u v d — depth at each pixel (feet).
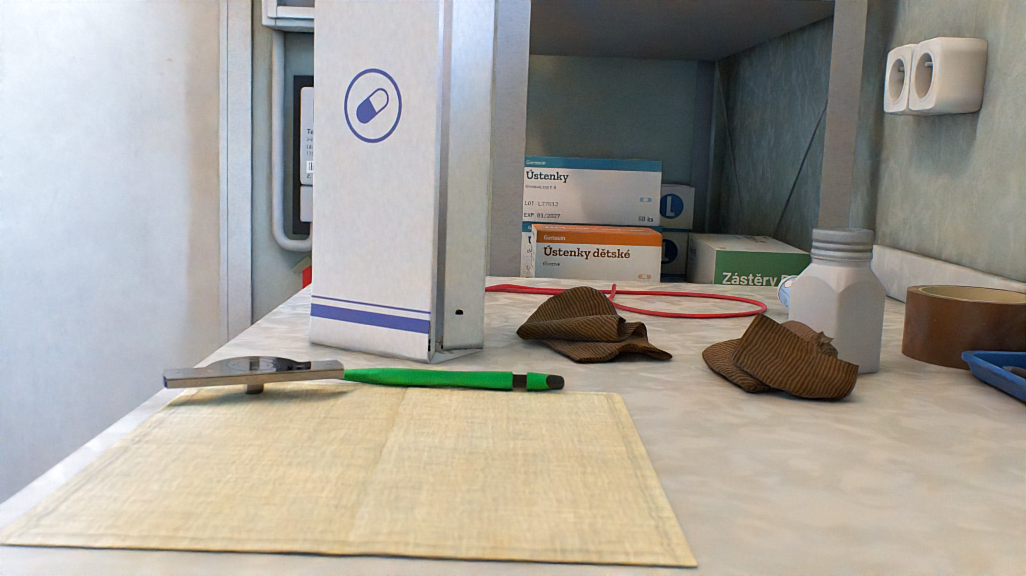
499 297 3.151
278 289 6.543
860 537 1.273
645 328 2.500
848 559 1.202
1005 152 2.799
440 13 2.098
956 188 3.094
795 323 2.143
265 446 1.540
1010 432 1.795
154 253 6.948
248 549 1.156
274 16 5.967
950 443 1.711
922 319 2.389
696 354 2.380
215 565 1.121
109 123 6.825
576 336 2.387
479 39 2.230
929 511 1.376
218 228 6.926
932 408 1.947
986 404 1.995
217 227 6.925
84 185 6.883
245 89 6.327
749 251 3.905
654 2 3.792
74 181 6.879
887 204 3.646
